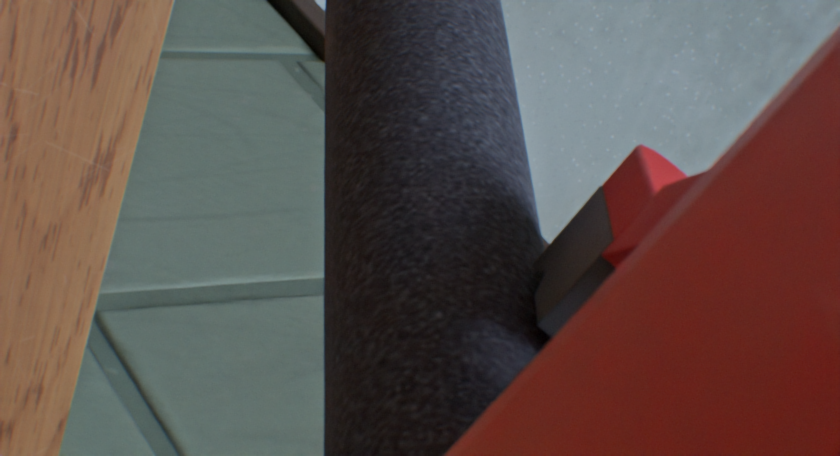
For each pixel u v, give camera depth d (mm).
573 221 143
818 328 68
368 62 173
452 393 129
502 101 169
